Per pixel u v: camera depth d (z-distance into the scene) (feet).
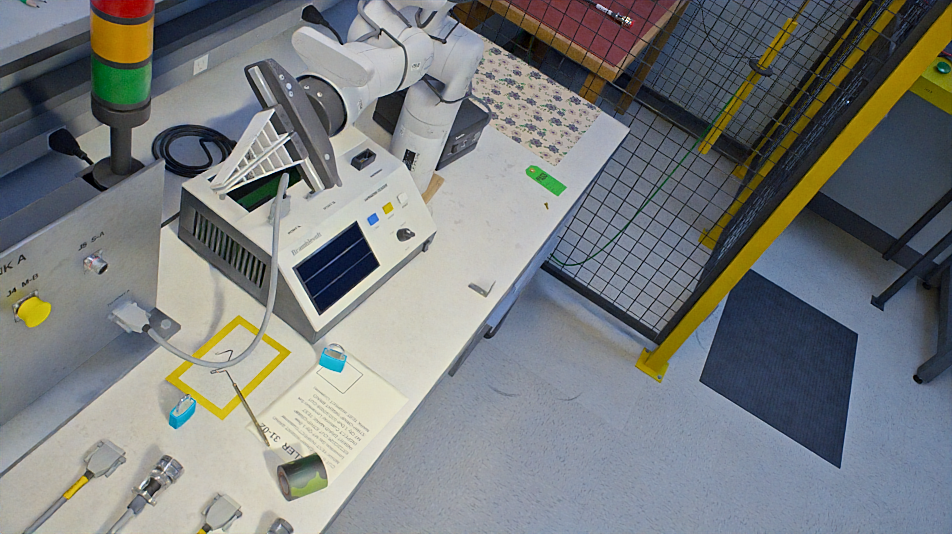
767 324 9.661
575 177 5.517
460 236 4.738
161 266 3.886
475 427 7.282
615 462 7.551
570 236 9.527
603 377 8.213
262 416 3.540
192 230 3.890
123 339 3.518
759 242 7.049
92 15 2.455
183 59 4.343
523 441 7.358
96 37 2.496
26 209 2.785
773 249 10.786
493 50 6.229
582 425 7.711
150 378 3.481
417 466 6.818
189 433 3.377
